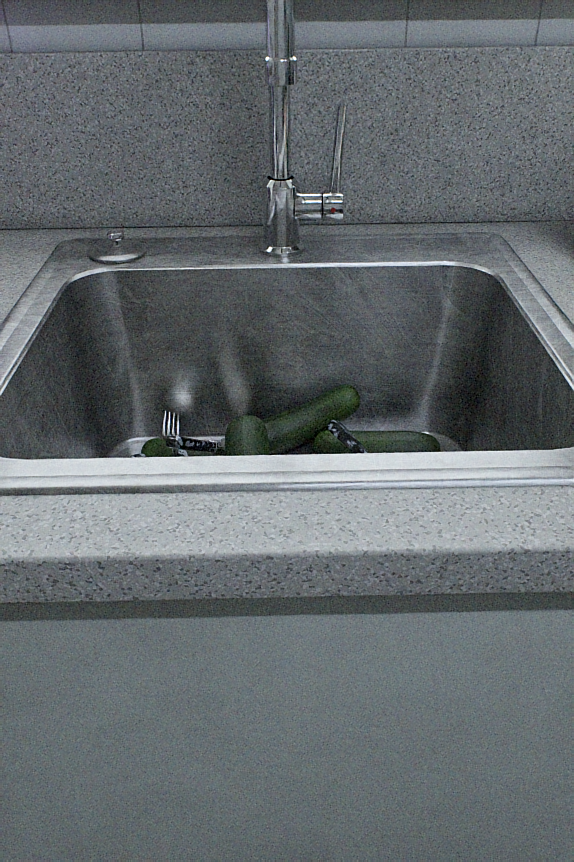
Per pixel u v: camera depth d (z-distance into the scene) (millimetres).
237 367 870
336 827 634
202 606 477
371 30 822
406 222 928
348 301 830
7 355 632
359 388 887
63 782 587
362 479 478
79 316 800
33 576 431
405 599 477
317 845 650
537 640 502
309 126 862
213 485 475
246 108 849
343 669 515
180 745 562
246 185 898
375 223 928
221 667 511
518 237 881
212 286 818
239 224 925
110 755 568
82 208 910
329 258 821
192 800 606
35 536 440
